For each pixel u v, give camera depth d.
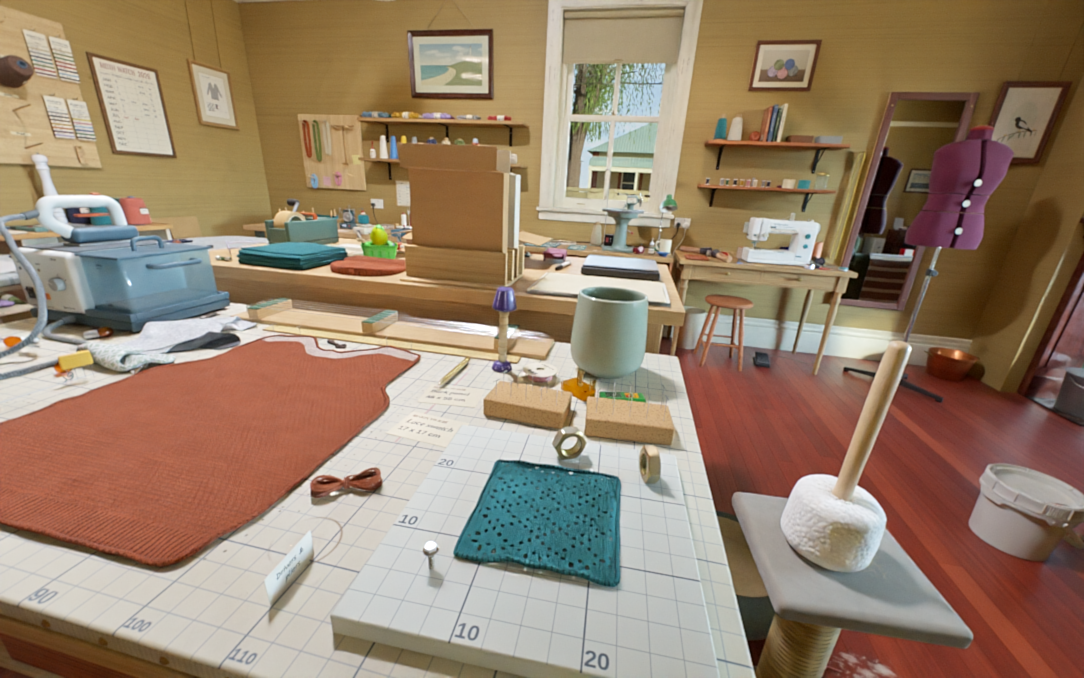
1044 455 2.162
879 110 2.880
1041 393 2.803
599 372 0.807
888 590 0.649
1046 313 2.717
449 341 0.958
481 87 3.352
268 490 0.486
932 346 3.260
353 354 0.873
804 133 3.011
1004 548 1.526
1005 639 1.216
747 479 1.854
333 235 1.683
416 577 0.371
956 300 3.143
